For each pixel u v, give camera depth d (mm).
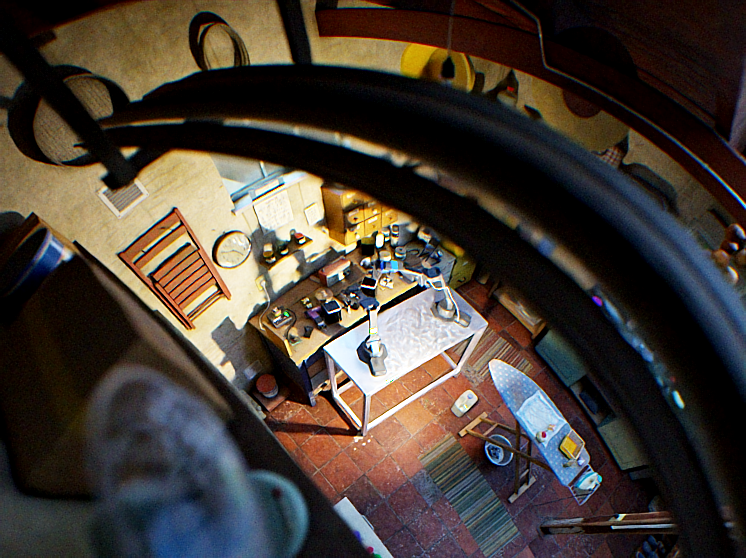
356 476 2649
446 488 2457
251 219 1102
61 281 331
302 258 1564
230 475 286
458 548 2468
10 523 325
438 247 1685
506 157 76
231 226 1097
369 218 1236
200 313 1573
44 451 335
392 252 1584
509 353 2156
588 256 94
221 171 2504
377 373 1697
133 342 294
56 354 329
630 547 1937
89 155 389
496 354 2197
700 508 100
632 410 118
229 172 2456
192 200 840
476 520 2407
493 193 111
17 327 364
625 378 115
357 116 108
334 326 1759
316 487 549
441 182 127
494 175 95
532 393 1465
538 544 2261
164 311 1432
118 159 210
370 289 1571
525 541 2298
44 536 373
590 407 1853
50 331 335
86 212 628
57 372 327
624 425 123
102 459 430
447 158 106
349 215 1169
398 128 103
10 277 454
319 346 1813
